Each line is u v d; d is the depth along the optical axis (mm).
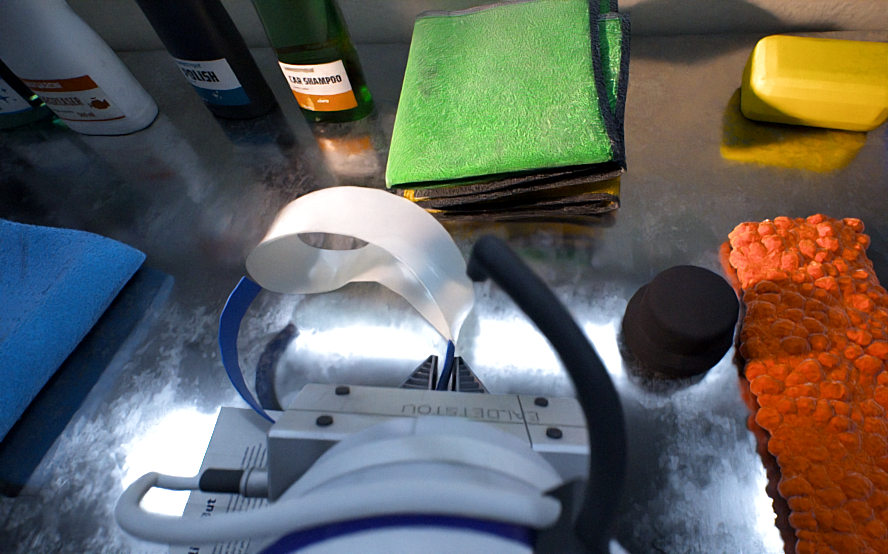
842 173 363
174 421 320
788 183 364
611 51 347
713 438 280
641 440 283
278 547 88
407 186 354
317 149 436
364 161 422
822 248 308
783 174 368
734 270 332
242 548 276
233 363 315
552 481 116
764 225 321
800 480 251
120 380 339
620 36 351
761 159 378
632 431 286
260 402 320
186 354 344
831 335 280
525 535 87
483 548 80
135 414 325
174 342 350
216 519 89
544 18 373
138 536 100
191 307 364
